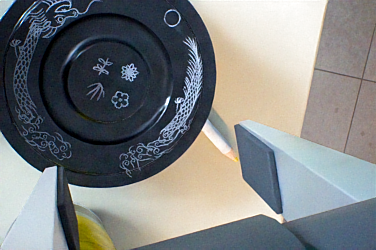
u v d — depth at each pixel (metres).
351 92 1.312
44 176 0.167
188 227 0.412
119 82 0.320
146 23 0.322
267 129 0.171
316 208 0.134
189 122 0.344
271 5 0.401
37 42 0.308
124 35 0.324
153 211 0.401
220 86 0.400
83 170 0.333
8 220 0.368
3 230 0.368
